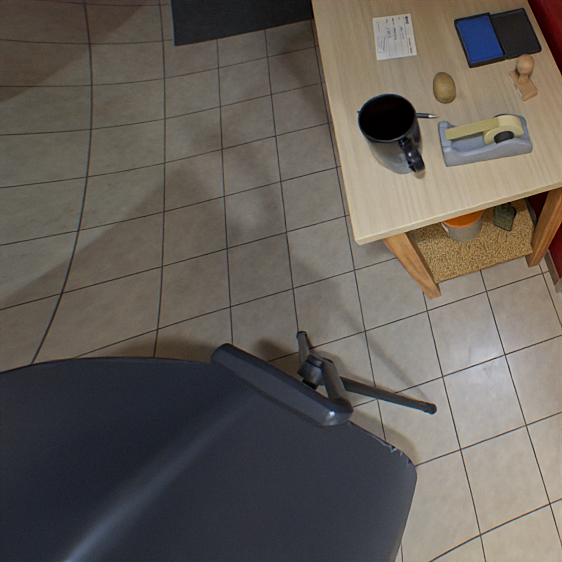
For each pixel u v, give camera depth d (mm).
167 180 1483
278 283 1349
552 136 712
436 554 1083
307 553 741
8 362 1263
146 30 1759
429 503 1122
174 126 1576
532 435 1198
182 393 722
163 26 1773
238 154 1537
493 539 1097
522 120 683
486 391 1241
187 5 1823
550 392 1246
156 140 1548
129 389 652
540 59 781
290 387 612
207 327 1285
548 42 848
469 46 770
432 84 748
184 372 688
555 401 1237
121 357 606
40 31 1715
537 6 855
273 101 1638
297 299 1330
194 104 1620
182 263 1363
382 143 557
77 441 666
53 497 704
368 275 1370
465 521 1109
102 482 740
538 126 719
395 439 1181
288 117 1610
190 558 759
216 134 1568
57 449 657
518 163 688
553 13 783
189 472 794
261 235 1413
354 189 658
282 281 1352
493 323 1322
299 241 1409
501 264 1400
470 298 1351
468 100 737
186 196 1461
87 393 620
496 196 661
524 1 841
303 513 760
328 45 776
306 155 1545
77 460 688
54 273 1350
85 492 732
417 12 818
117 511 774
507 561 1083
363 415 1202
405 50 777
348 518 752
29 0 1768
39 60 1663
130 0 1816
